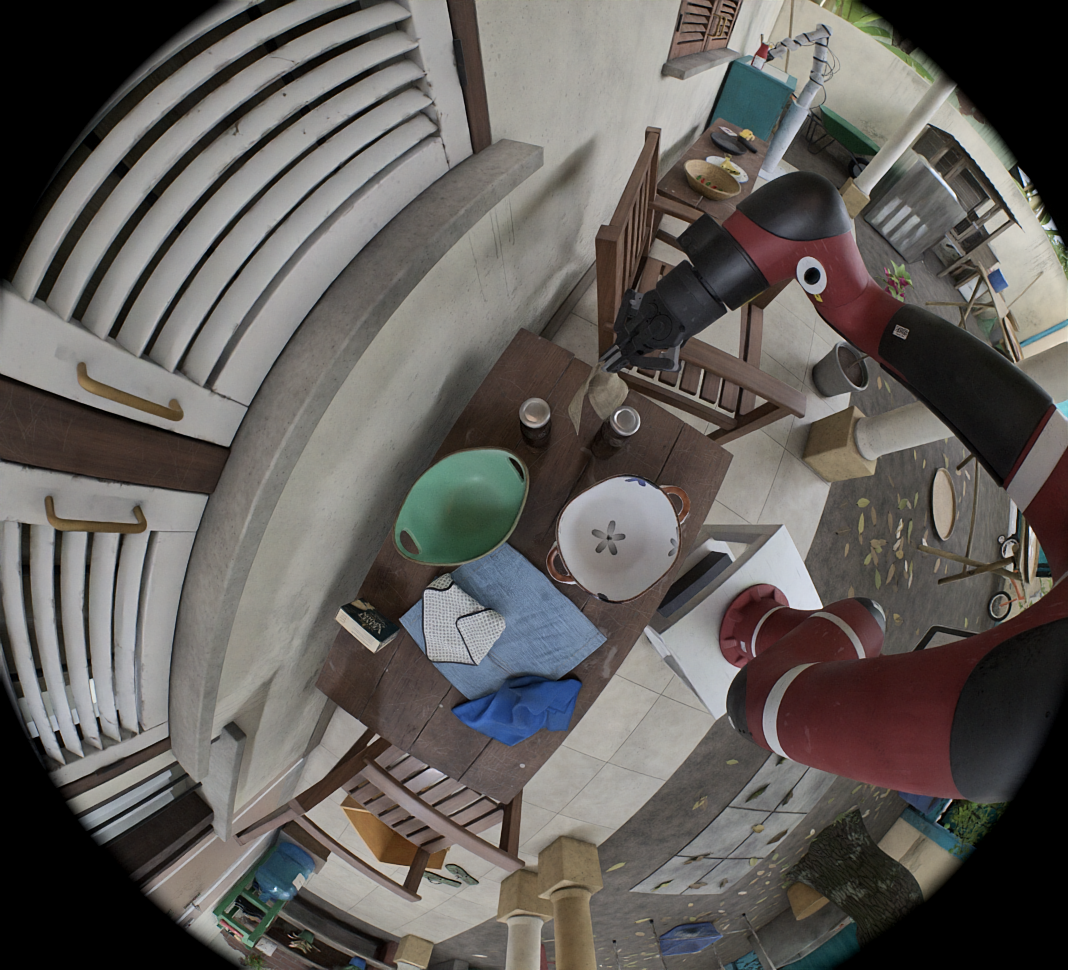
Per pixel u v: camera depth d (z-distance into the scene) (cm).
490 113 28.9
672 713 111.6
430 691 60.5
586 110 43.0
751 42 66.2
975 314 142.0
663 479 65.8
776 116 91.4
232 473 28.4
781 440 125.7
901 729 7.7
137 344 12.8
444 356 65.8
